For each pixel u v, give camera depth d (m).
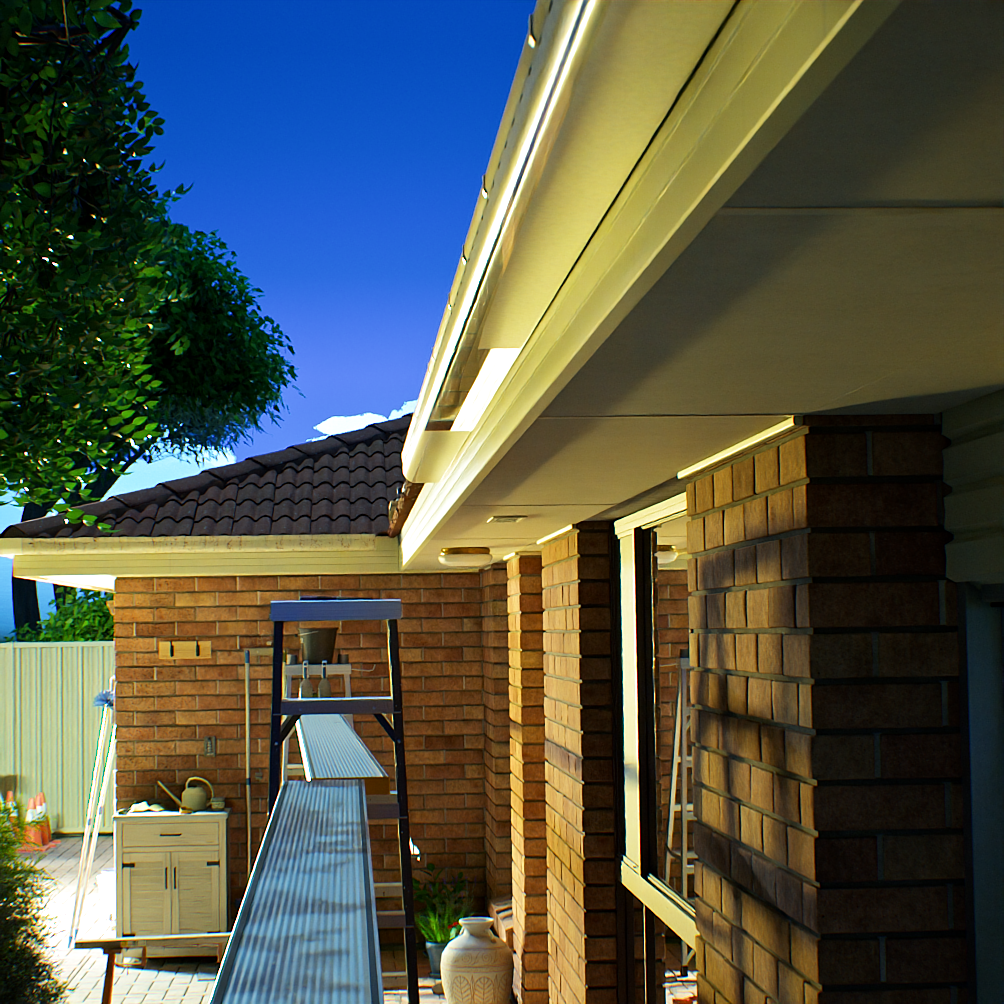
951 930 3.671
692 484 4.904
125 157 7.758
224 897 12.133
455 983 9.931
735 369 3.026
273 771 5.805
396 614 5.985
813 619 3.678
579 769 7.422
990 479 3.481
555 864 8.317
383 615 5.982
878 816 3.666
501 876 11.784
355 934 3.291
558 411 3.573
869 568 3.689
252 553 12.163
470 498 5.902
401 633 12.698
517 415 3.566
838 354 2.875
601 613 7.390
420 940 12.594
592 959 7.316
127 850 12.115
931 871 3.665
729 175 1.625
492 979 9.909
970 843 3.627
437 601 12.721
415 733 12.664
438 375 3.996
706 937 4.784
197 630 12.615
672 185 1.850
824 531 3.698
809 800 3.692
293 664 11.933
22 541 11.971
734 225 1.937
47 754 20.019
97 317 6.378
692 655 4.933
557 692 8.162
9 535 12.112
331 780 5.986
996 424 3.441
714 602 4.628
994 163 1.692
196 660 12.604
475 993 9.901
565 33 1.671
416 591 12.716
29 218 5.931
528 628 9.955
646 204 2.012
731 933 4.467
